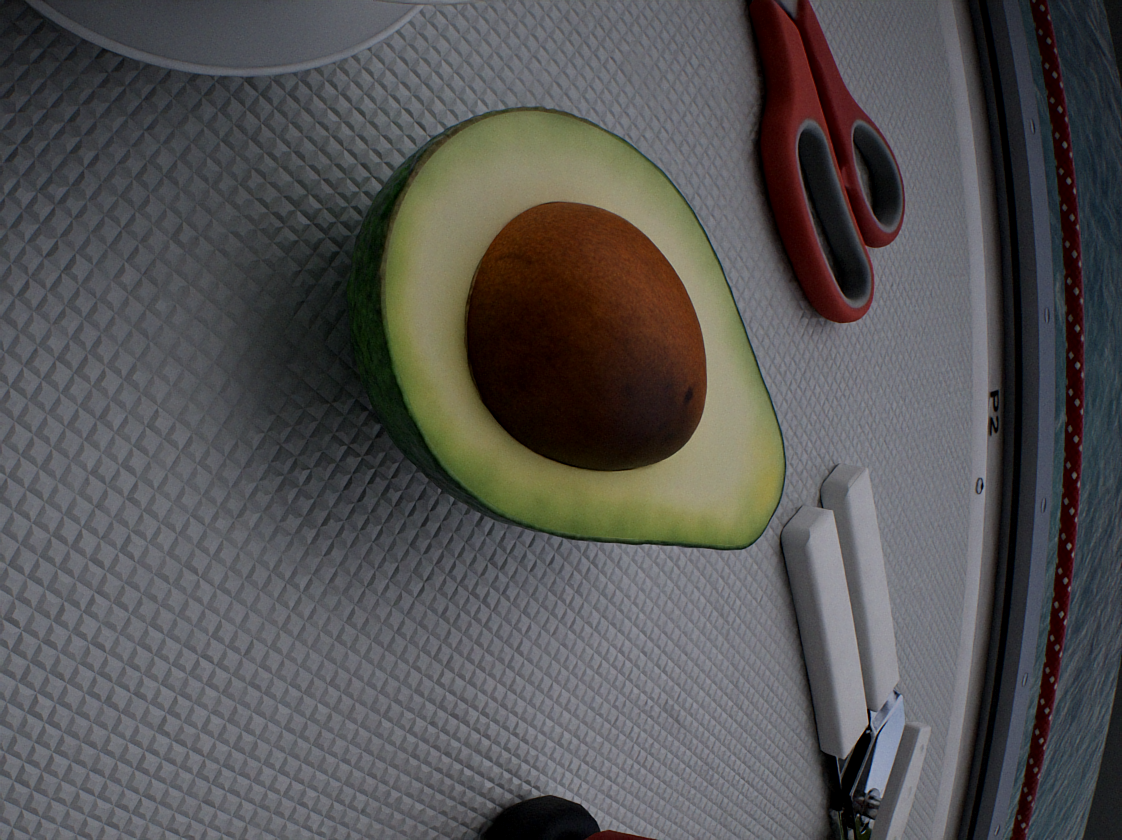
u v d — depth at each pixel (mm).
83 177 141
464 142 145
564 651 231
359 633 194
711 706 275
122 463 157
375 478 189
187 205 153
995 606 461
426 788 213
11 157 133
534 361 146
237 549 174
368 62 167
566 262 143
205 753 178
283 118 160
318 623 187
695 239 175
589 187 160
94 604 159
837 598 288
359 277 147
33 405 145
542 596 223
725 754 285
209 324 161
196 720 175
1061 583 409
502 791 228
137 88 142
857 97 273
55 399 147
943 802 435
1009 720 462
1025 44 362
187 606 170
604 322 144
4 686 151
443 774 215
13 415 143
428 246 145
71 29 112
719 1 223
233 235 160
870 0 272
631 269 145
